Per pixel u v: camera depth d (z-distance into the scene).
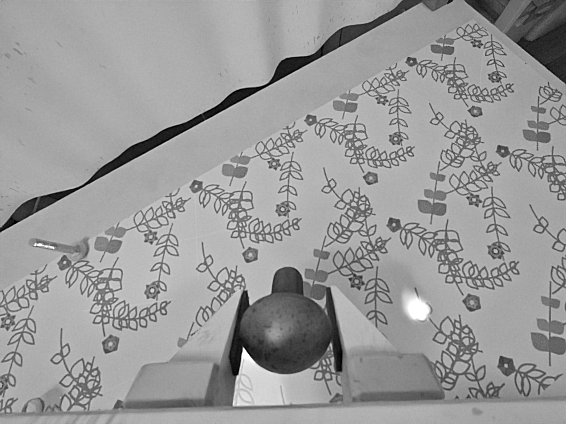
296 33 0.400
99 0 0.241
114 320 0.323
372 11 0.438
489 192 0.354
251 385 0.298
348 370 0.072
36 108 0.281
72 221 0.366
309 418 0.053
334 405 0.055
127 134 0.378
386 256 0.334
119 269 0.341
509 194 0.353
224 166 0.379
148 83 0.330
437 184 0.360
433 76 0.413
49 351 0.315
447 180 0.361
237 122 0.404
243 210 0.359
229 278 0.333
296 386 0.296
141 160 0.390
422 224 0.345
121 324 0.321
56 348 0.316
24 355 0.315
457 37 0.434
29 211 0.818
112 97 0.321
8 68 0.243
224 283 0.331
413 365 0.071
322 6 0.376
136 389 0.070
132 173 0.384
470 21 0.443
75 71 0.279
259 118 0.405
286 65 0.770
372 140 0.383
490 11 0.999
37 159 0.315
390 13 0.805
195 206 0.363
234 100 0.777
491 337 0.304
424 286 0.322
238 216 0.356
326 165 0.374
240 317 0.102
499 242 0.335
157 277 0.336
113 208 0.369
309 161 0.377
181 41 0.306
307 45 0.420
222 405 0.076
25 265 0.350
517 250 0.331
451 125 0.386
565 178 0.357
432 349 0.302
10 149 0.290
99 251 0.349
